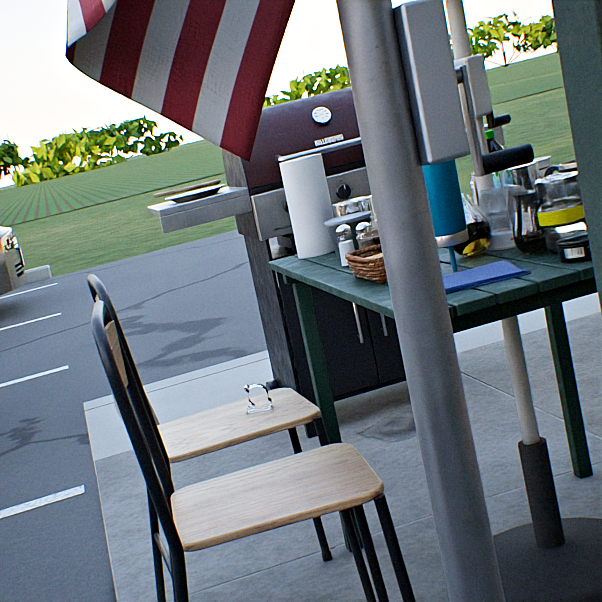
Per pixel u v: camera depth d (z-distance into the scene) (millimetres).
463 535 1411
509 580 2452
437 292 1376
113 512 3791
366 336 4071
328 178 3982
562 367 3058
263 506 2002
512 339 2458
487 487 3196
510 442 3527
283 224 3960
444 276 2034
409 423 3975
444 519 1417
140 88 1437
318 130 4033
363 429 4036
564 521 2695
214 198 3939
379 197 1365
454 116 1345
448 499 1407
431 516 3085
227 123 1481
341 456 2177
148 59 1439
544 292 1897
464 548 1413
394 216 1358
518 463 3327
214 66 1472
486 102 2393
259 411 2668
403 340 1395
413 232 1359
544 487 2490
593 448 3308
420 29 1326
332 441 2930
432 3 1327
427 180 2066
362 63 1336
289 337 4277
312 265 2672
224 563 3104
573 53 1193
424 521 3057
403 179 1350
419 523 3052
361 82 1342
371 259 2161
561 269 1883
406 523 3077
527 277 1885
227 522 1965
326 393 2914
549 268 1917
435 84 1337
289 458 2244
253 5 1480
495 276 1917
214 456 4153
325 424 2921
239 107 1485
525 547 2560
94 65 1399
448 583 1444
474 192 2630
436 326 1376
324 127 4041
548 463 2494
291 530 3226
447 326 1388
